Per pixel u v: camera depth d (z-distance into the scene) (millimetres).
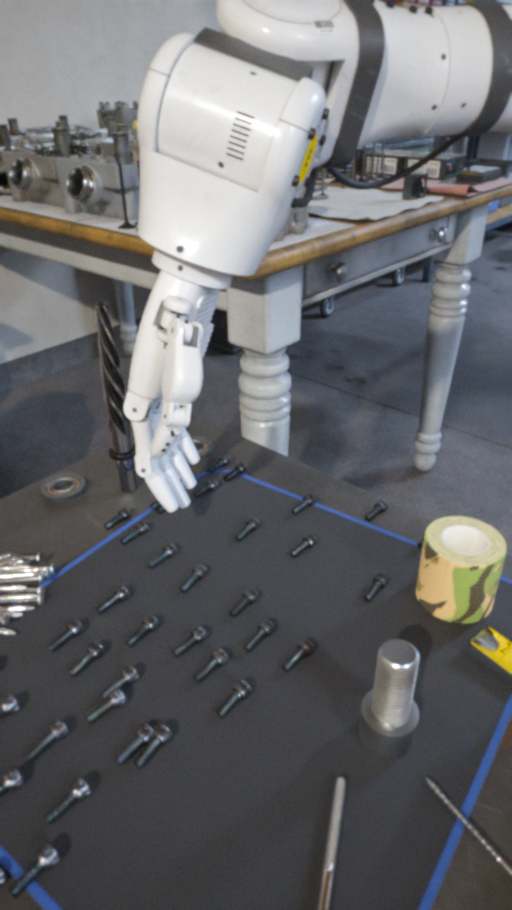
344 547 469
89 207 1108
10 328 2190
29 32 1906
